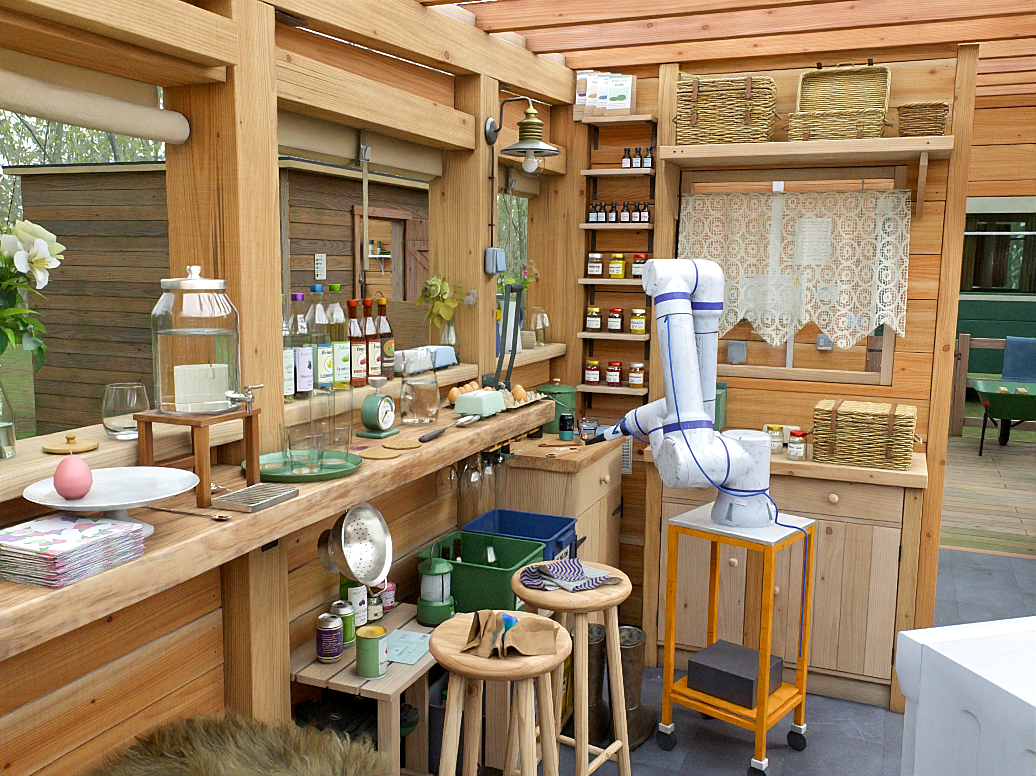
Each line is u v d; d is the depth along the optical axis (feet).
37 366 5.362
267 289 6.959
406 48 8.622
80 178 25.807
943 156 11.049
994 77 14.688
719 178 12.510
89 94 5.850
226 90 6.520
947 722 5.911
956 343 28.995
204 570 5.185
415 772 9.238
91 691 5.998
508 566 9.804
